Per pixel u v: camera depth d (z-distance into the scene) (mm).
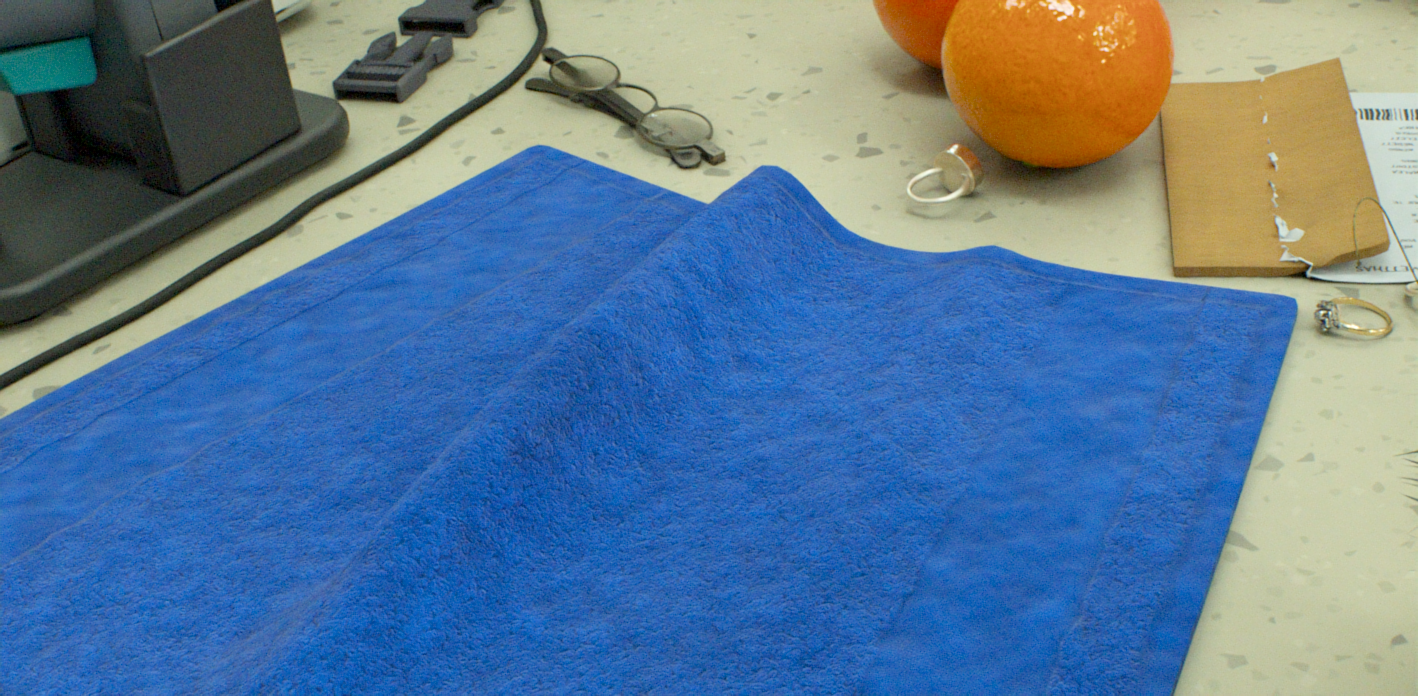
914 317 559
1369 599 445
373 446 532
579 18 790
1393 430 499
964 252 585
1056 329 548
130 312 610
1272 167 616
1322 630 437
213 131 651
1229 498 476
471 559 466
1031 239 601
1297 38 707
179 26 640
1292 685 423
